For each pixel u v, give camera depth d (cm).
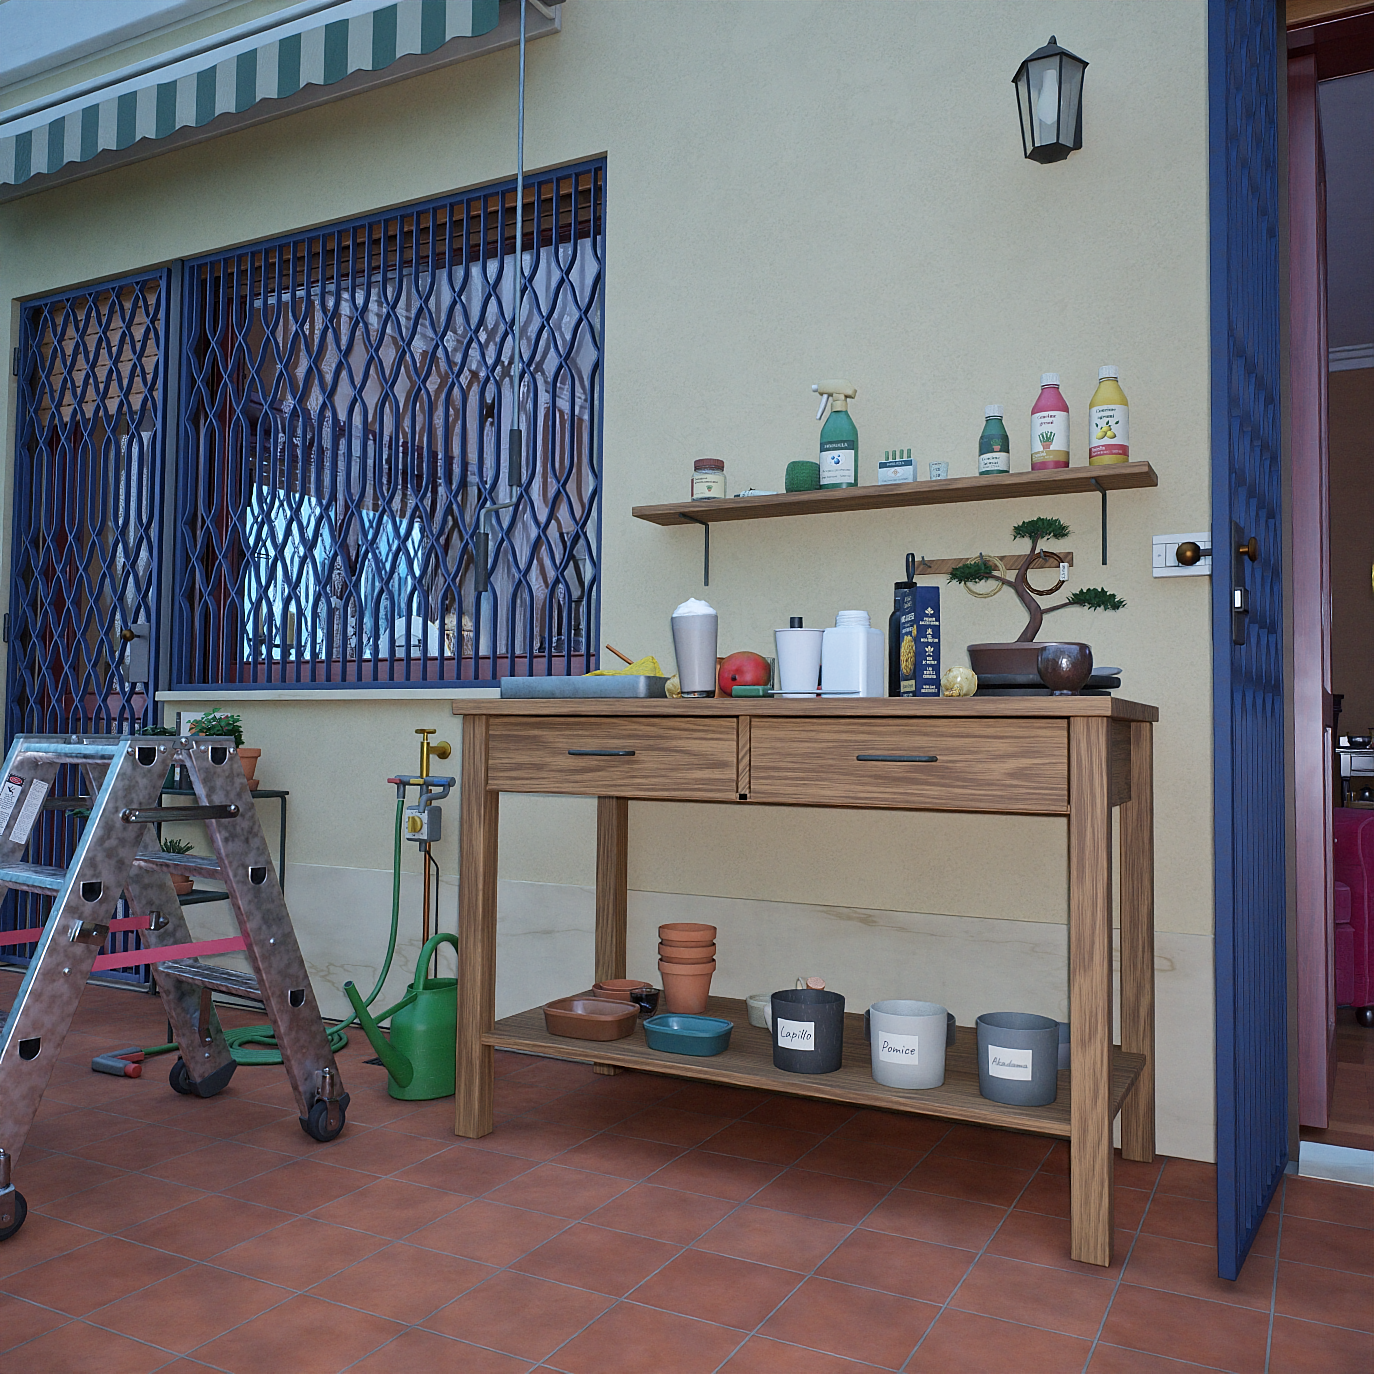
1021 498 250.2
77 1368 149.4
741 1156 227.9
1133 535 239.7
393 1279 174.8
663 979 259.0
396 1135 237.5
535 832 302.1
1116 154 244.5
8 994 359.7
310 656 342.4
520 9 312.1
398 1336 158.3
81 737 240.3
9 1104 191.3
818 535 270.6
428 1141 234.2
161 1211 198.6
